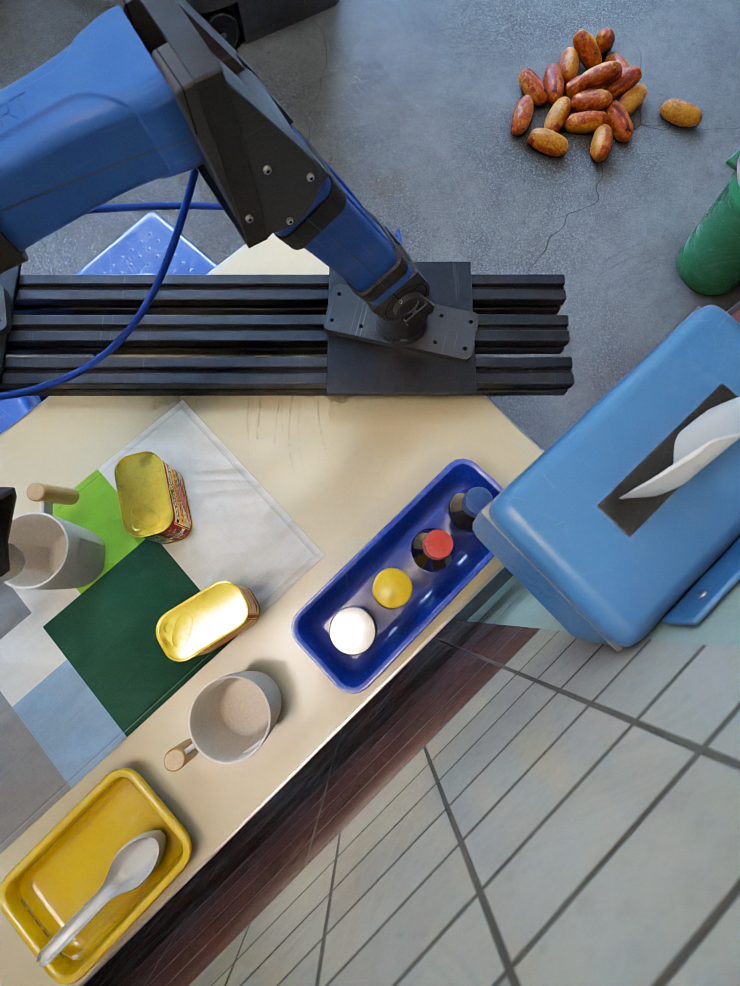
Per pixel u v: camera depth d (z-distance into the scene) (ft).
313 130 5.645
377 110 5.704
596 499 1.019
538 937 0.585
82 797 2.043
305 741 2.088
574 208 5.417
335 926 1.008
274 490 2.320
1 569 1.460
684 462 0.896
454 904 0.763
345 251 1.545
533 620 1.765
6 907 1.874
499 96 5.744
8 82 5.798
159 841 1.919
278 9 5.757
